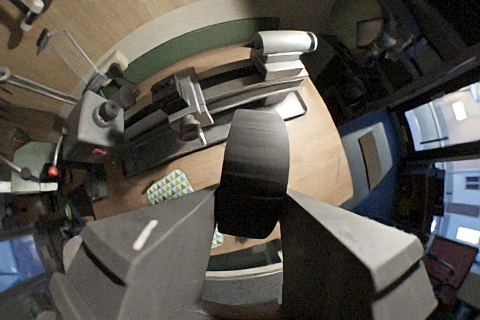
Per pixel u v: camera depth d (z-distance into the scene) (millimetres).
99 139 151
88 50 123
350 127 1031
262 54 154
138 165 322
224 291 263
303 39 127
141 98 358
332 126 291
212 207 71
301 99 292
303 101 288
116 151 210
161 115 216
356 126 1023
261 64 184
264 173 72
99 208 326
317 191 275
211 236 68
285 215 67
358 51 167
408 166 663
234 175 74
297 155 292
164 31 230
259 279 263
